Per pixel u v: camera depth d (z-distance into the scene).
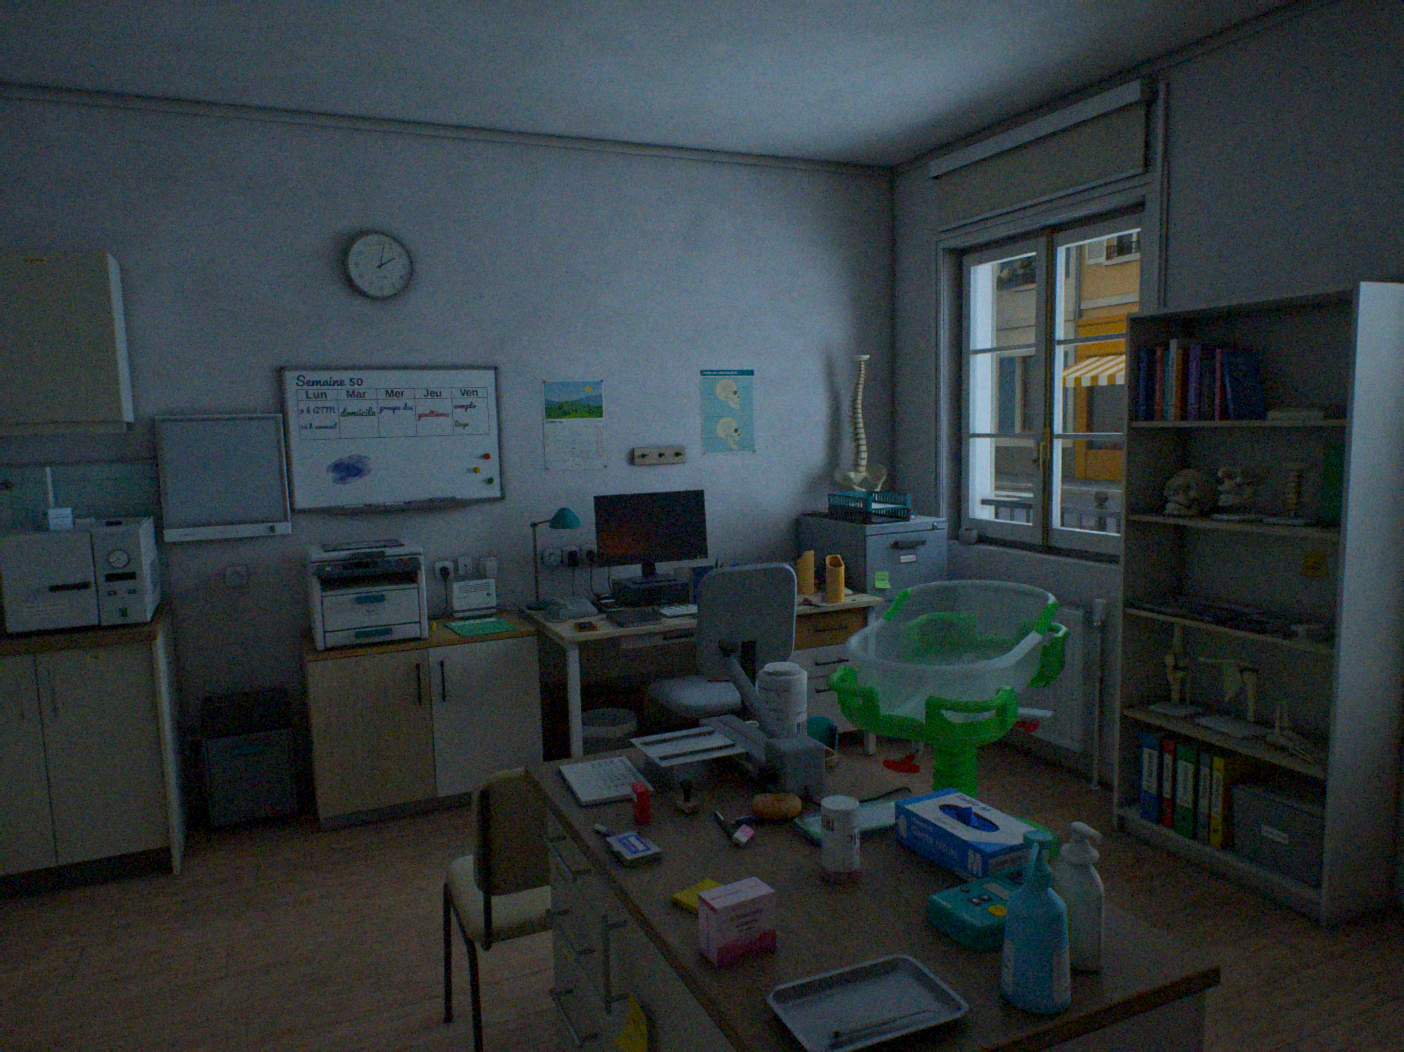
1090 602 4.100
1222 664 3.511
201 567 3.963
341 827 3.863
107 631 3.353
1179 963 1.252
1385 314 2.753
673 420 4.745
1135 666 3.588
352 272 4.062
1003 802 3.931
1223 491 3.457
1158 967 1.244
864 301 5.121
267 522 3.950
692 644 4.801
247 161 3.887
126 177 3.725
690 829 1.701
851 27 3.235
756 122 4.250
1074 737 4.086
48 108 3.604
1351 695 2.863
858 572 4.592
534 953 2.907
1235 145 3.356
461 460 4.335
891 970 1.243
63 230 3.660
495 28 3.164
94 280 3.444
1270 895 3.112
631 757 2.073
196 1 2.906
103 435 3.778
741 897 1.287
